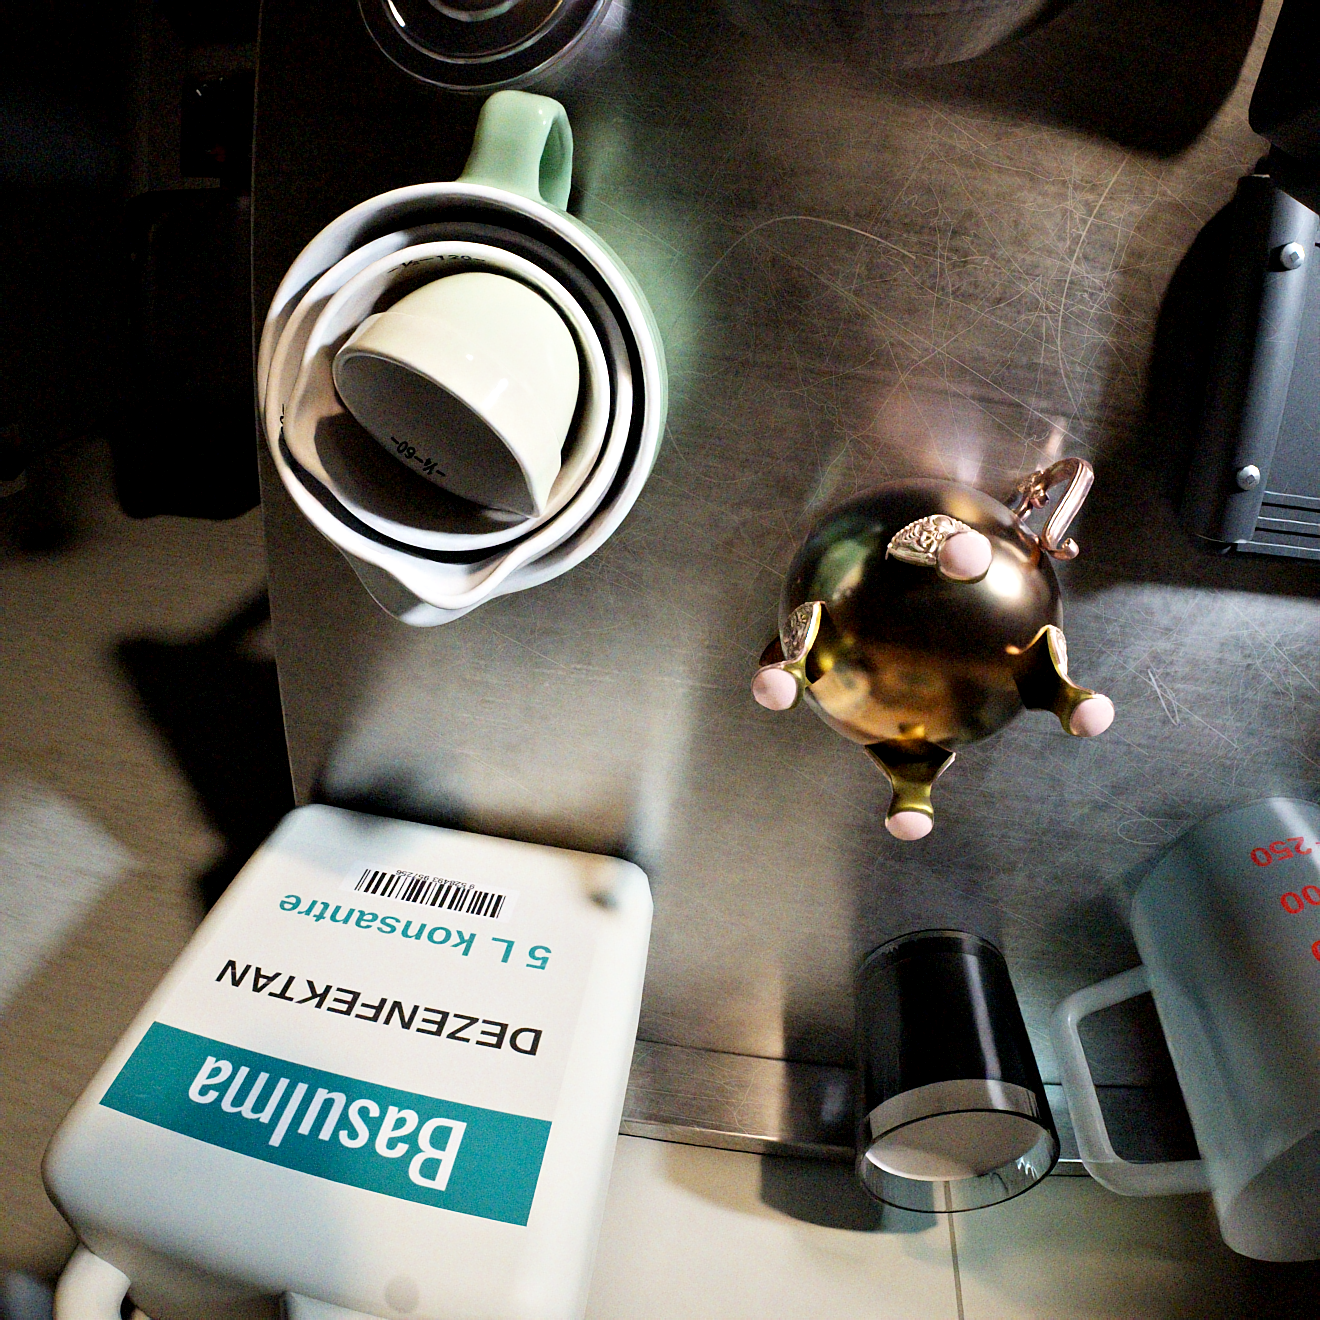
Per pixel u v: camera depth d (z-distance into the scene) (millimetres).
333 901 310
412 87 240
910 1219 358
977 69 223
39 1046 374
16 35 688
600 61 233
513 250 211
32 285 839
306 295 203
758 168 244
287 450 207
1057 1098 406
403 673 339
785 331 266
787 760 338
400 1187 214
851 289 258
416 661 335
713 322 267
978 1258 339
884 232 249
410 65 227
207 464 1270
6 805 531
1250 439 238
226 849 537
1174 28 208
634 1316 307
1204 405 250
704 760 342
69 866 494
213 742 639
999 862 351
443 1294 191
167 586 874
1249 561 281
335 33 233
